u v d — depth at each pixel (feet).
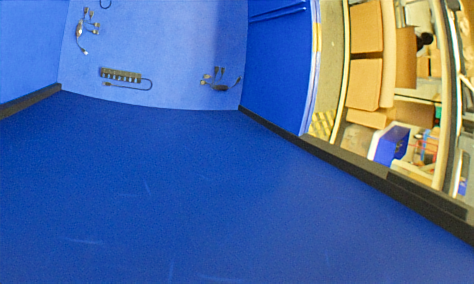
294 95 1.128
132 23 2.253
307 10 1.193
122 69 2.119
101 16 2.271
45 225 0.261
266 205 0.373
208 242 0.250
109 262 0.169
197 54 2.163
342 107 2.196
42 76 1.704
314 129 2.392
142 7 2.301
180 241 0.274
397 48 1.363
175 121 1.613
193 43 2.196
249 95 1.840
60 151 0.822
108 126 1.336
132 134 1.257
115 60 2.144
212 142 1.165
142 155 0.962
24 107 1.232
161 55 2.162
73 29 2.228
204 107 1.999
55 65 2.020
